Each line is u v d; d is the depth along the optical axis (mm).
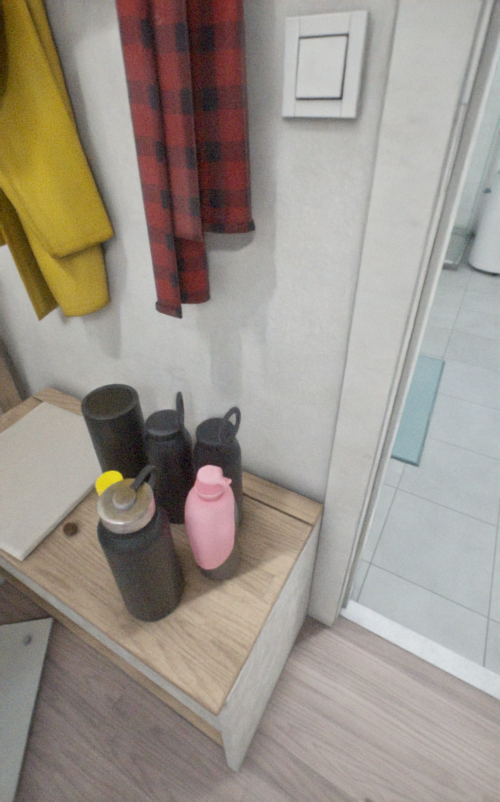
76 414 989
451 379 1826
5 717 868
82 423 950
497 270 2714
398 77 379
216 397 782
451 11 338
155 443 630
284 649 873
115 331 831
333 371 613
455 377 1837
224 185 478
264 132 479
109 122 577
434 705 883
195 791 782
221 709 532
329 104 422
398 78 379
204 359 742
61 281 712
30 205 612
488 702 885
